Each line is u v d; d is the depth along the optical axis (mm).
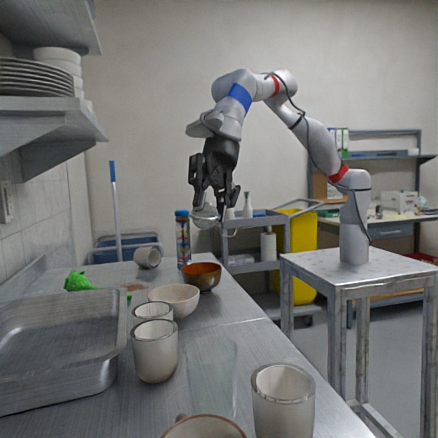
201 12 2431
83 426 422
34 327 702
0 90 609
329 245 2937
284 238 2288
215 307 772
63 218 1568
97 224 2427
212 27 2464
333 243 2945
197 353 578
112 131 2377
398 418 1533
